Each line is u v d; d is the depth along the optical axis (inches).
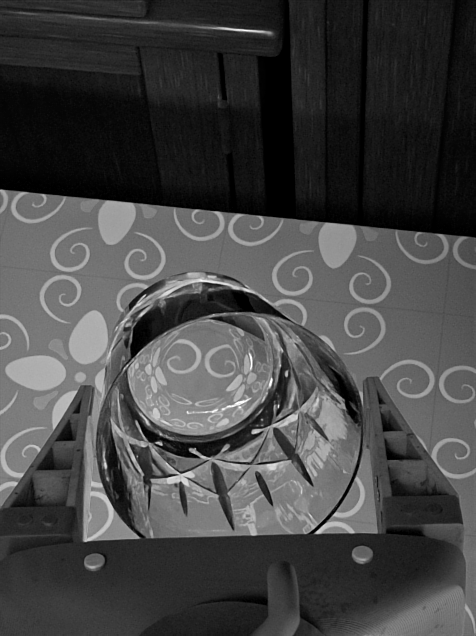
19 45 39.67
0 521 17.99
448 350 34.05
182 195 44.43
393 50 37.70
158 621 16.08
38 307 35.14
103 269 35.53
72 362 34.43
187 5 37.16
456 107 39.61
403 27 36.93
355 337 34.33
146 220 36.10
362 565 16.90
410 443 18.99
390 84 38.82
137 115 41.87
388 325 34.43
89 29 37.42
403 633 16.68
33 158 44.35
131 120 42.11
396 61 38.03
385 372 33.88
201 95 40.32
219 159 42.65
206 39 37.11
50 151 43.93
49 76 40.96
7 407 33.98
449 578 16.95
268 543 17.21
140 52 39.20
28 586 16.97
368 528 32.19
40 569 17.12
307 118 40.50
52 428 33.68
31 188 45.71
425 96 39.03
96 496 32.86
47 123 42.79
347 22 37.07
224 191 43.95
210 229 35.89
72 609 16.65
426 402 33.48
